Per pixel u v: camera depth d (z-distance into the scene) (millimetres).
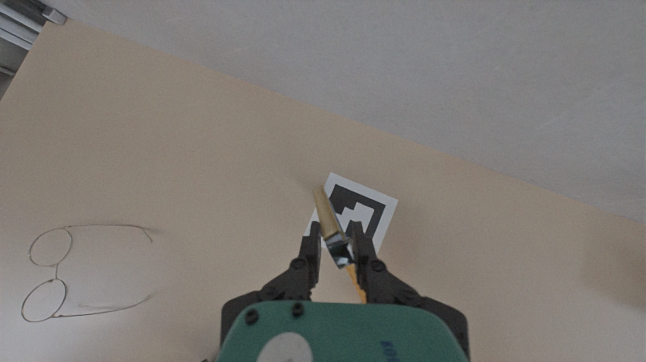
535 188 254
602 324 229
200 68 322
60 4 315
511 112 154
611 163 163
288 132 294
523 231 249
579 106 127
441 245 256
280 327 85
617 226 240
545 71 115
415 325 84
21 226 316
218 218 287
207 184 296
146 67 331
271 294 114
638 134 129
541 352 231
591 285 235
